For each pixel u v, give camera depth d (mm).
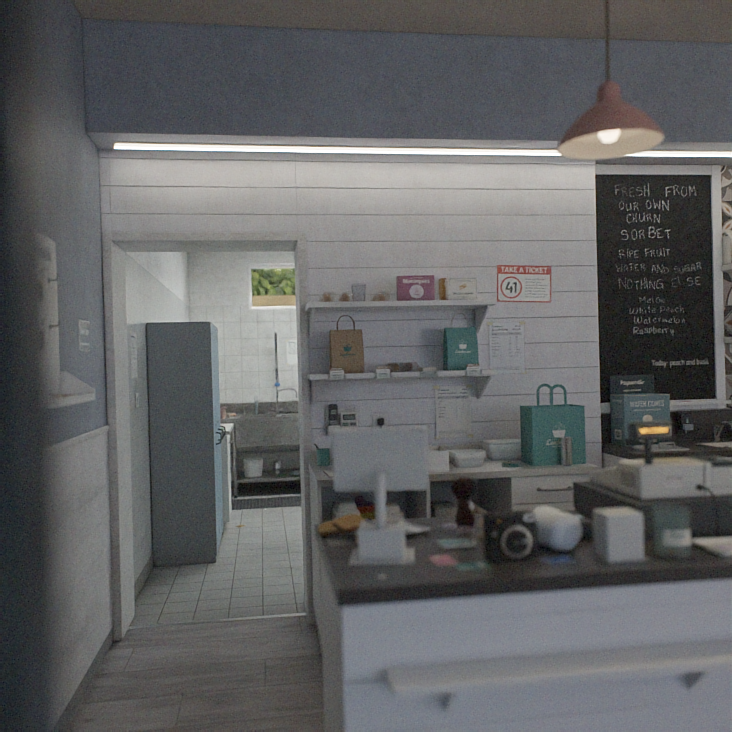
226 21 3677
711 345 4574
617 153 2301
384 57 3832
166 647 3785
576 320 4281
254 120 3736
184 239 3948
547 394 4256
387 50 3834
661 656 1756
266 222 4022
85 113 3619
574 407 3742
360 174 4097
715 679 1850
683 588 1837
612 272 4480
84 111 3605
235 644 3795
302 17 3655
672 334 4537
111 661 3628
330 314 4074
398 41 3842
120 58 3642
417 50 3857
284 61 3757
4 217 356
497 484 3832
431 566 1866
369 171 4104
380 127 3829
